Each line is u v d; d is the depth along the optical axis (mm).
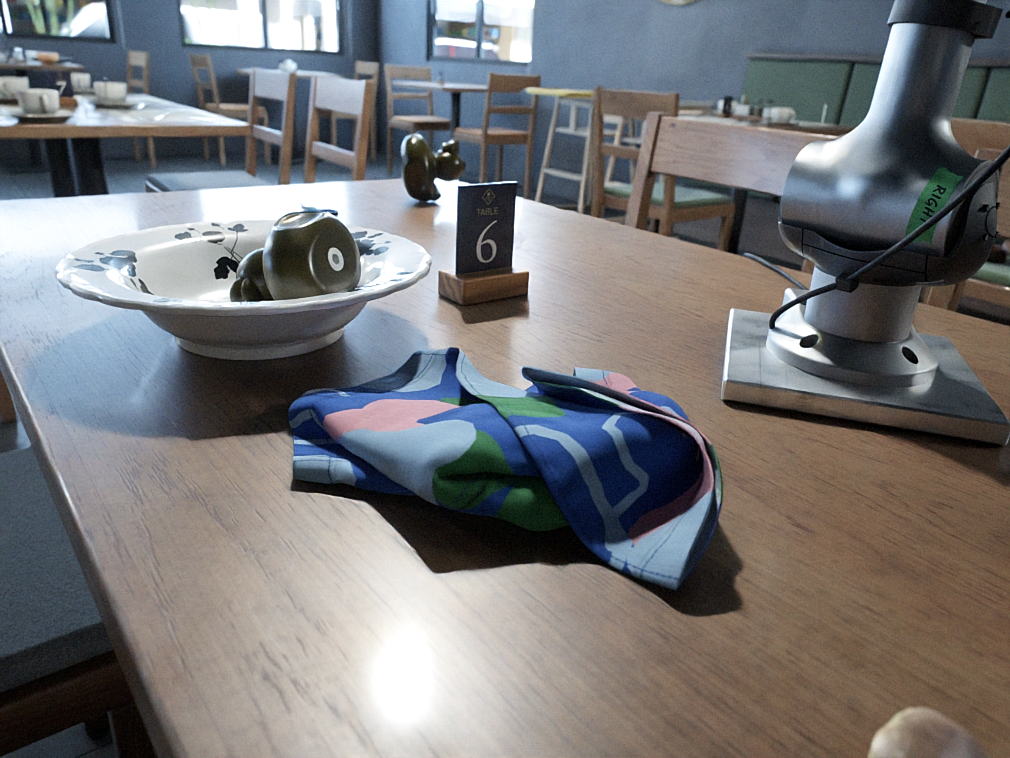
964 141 1985
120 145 6309
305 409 394
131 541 306
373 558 303
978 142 1960
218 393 440
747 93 4134
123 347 498
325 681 243
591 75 5177
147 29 6151
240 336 464
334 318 488
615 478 326
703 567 309
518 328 574
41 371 455
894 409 437
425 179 1014
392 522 327
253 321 454
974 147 1971
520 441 329
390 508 337
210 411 417
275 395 441
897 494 372
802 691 250
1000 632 282
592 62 5147
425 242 824
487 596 286
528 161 5432
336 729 226
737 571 308
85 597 679
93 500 331
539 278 711
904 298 464
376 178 6077
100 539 306
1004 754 230
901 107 438
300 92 7066
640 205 1420
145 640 255
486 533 323
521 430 332
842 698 248
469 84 6024
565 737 228
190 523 319
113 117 1957
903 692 251
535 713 235
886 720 240
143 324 540
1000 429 424
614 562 305
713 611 284
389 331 553
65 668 640
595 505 321
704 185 3968
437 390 452
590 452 326
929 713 189
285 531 317
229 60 6602
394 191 1121
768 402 458
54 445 374
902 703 247
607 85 5078
